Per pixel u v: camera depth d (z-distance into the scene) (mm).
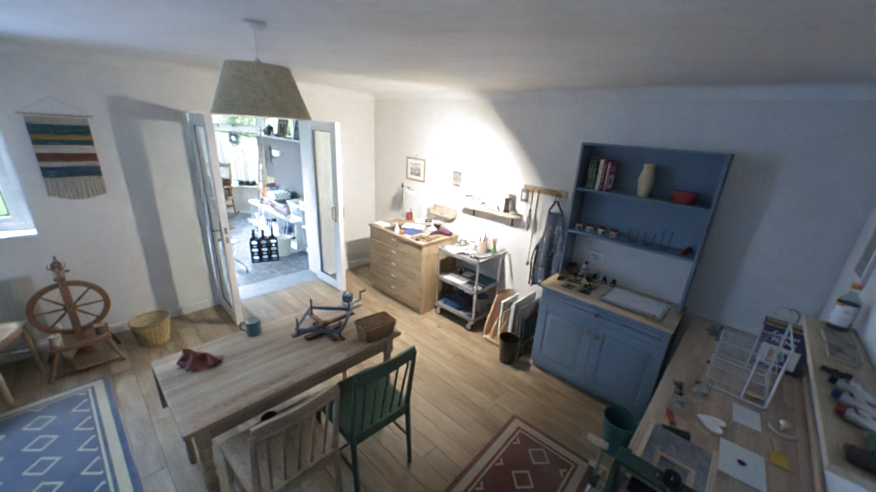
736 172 2276
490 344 3474
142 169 3074
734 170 2281
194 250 3536
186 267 3524
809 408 1679
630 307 2516
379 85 3686
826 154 1994
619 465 1136
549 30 1313
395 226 4161
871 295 1512
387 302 4146
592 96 2768
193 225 3471
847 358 1280
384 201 4887
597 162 2675
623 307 2525
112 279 3126
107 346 3057
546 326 2984
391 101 4367
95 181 2878
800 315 2118
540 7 1081
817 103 1977
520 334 3252
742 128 2212
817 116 1987
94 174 2852
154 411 2439
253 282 4404
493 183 3583
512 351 3127
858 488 1088
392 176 4656
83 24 1773
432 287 3947
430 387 2846
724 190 2336
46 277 2821
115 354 2967
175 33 1832
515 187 3417
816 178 2040
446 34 1473
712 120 2304
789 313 2135
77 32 1991
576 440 2446
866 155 1896
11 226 2729
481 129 3546
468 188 3819
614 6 1030
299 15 1348
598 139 2808
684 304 2603
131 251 3171
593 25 1218
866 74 1655
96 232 2966
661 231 2623
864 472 845
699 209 2279
